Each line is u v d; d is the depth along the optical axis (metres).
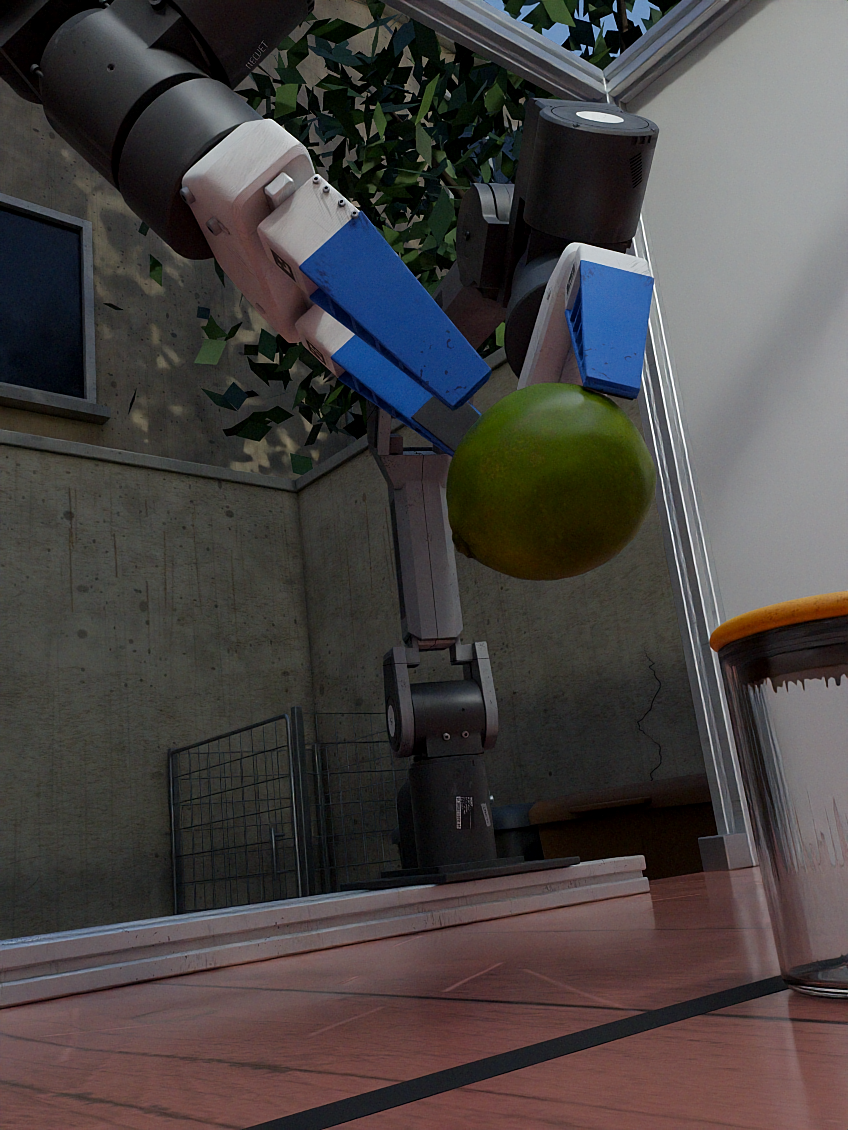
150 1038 0.362
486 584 3.240
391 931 0.685
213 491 3.928
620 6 4.384
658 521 2.734
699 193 1.279
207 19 0.398
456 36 1.242
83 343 5.440
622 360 0.359
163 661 3.591
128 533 3.646
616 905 0.743
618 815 1.908
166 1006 0.450
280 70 4.216
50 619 3.375
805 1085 0.200
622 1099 0.205
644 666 2.725
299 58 4.227
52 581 3.416
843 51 1.139
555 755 2.943
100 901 3.221
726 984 0.332
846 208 1.118
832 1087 0.197
